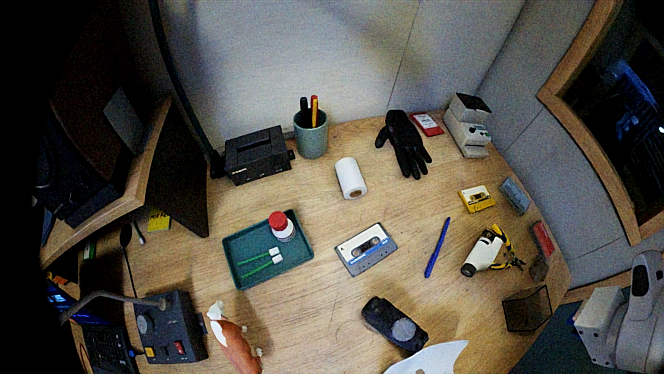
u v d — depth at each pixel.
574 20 0.195
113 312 0.129
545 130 0.441
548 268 0.369
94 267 0.142
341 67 0.373
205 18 0.156
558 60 0.310
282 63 0.306
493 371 0.258
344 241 0.349
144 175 0.144
